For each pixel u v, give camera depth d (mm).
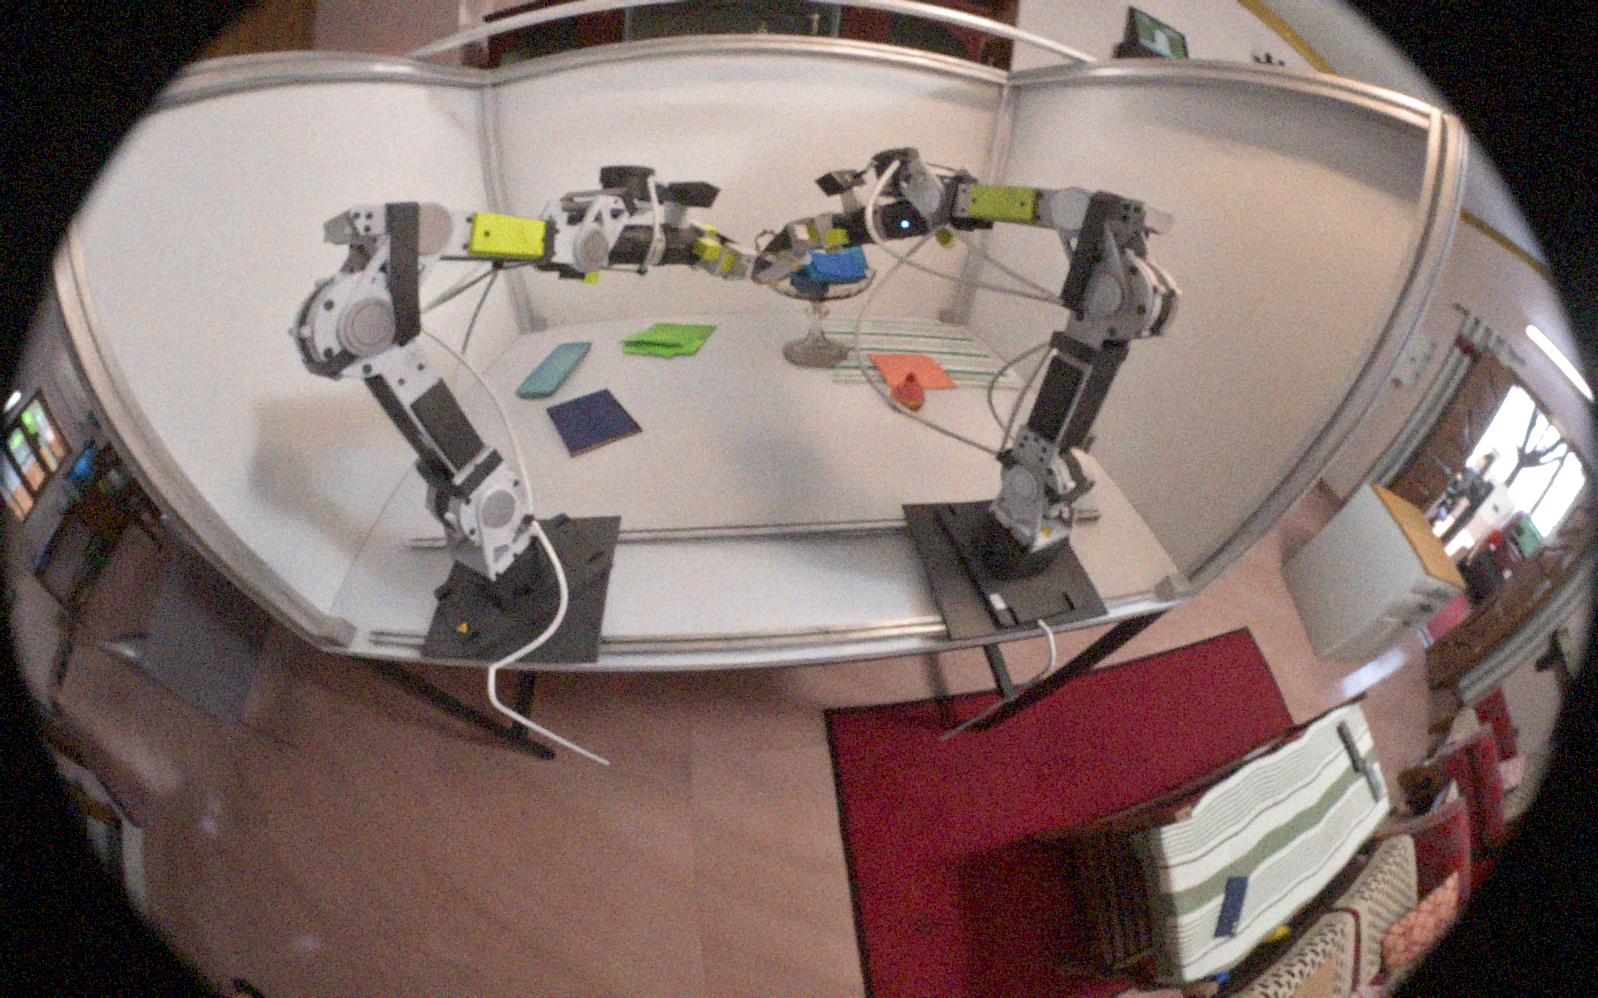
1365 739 547
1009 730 1176
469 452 334
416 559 530
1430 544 798
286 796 684
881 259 1097
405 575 508
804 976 663
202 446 224
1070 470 419
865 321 1176
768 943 733
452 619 435
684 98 687
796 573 562
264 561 309
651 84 641
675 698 1225
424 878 685
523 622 449
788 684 1282
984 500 624
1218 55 529
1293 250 281
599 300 1097
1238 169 296
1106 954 528
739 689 1261
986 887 834
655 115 713
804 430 779
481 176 701
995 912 775
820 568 569
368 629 439
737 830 962
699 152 812
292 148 188
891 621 495
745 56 612
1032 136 696
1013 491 462
